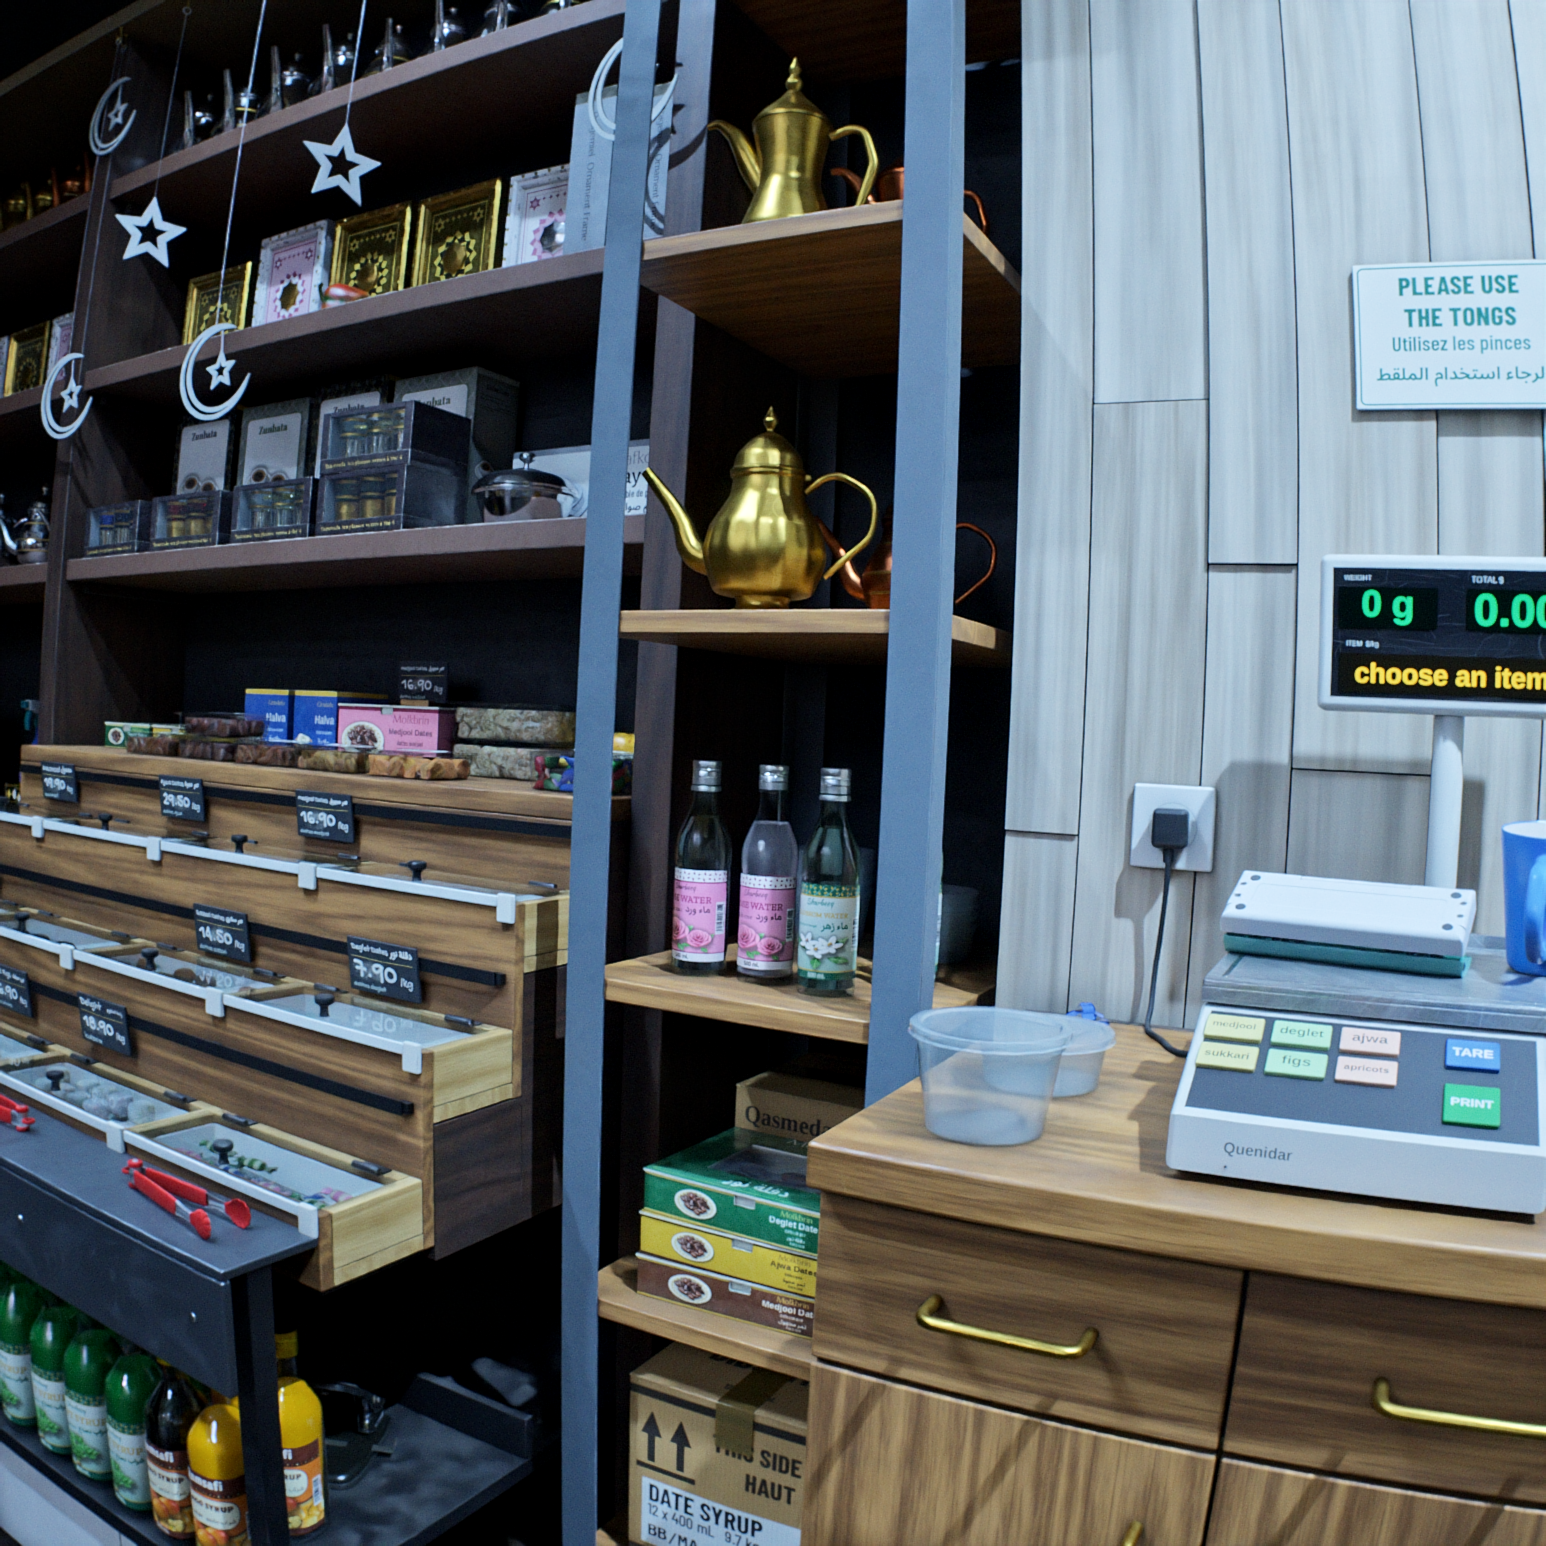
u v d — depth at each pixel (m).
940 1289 0.816
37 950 1.647
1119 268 1.270
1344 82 1.147
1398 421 1.132
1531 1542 0.624
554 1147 1.482
